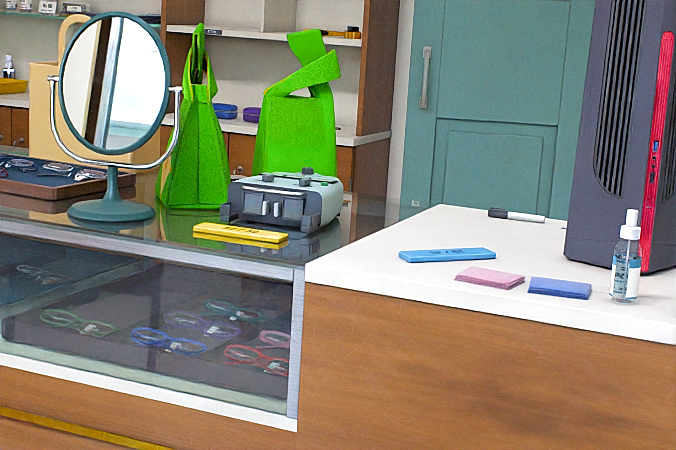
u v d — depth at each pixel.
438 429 1.449
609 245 1.546
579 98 3.105
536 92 3.110
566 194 3.160
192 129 1.778
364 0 3.121
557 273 1.516
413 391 1.455
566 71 3.093
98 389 1.666
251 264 1.524
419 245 1.637
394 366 1.460
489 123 3.145
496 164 3.161
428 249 1.614
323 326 1.493
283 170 1.912
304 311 1.501
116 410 1.658
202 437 1.603
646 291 1.447
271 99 1.919
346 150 3.157
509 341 1.390
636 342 1.326
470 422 1.429
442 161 3.176
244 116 3.373
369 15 3.125
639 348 1.326
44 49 3.866
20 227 1.676
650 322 1.312
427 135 3.154
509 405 1.404
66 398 1.693
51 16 3.564
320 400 1.513
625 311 1.345
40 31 3.860
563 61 3.088
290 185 1.712
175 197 1.784
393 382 1.464
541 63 3.093
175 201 1.784
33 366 1.709
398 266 1.501
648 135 1.491
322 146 1.931
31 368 1.711
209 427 1.596
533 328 1.375
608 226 1.544
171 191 1.780
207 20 3.589
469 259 1.561
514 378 1.395
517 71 3.102
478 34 3.090
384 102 3.321
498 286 1.418
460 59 3.107
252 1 3.514
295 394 1.529
